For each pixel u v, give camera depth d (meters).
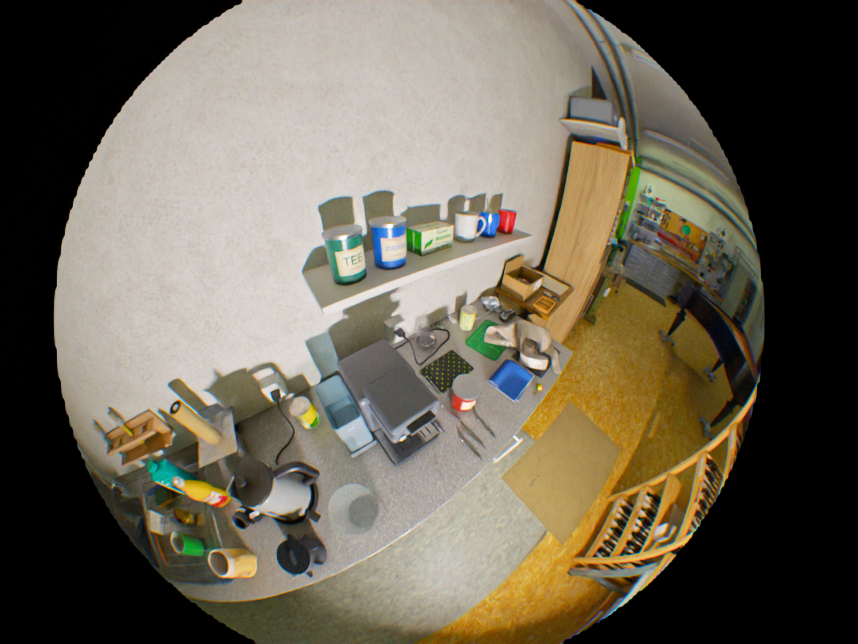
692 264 2.306
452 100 0.488
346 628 0.367
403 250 0.510
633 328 2.245
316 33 0.192
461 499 1.073
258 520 0.364
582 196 1.031
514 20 0.295
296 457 0.553
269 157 0.340
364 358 0.596
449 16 0.257
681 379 1.395
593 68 0.687
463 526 0.932
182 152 0.206
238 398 0.582
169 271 0.304
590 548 0.543
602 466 1.038
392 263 0.513
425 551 0.823
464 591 0.594
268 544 0.322
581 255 1.217
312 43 0.209
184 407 0.362
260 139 0.304
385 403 0.453
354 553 0.348
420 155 0.557
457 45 0.351
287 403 0.708
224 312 0.446
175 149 0.190
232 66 0.153
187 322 0.382
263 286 0.490
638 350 1.906
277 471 0.356
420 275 0.524
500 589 0.565
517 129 0.706
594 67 0.662
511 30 0.339
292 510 0.363
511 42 0.388
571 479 1.037
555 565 0.597
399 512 0.446
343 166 0.456
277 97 0.265
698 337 1.888
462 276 1.021
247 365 0.559
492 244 0.684
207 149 0.242
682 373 1.455
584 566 0.509
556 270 1.434
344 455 0.574
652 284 3.181
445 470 0.539
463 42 0.348
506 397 0.724
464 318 0.981
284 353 0.631
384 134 0.461
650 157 2.053
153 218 0.227
